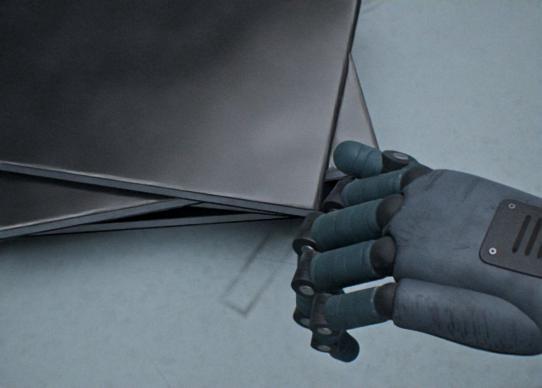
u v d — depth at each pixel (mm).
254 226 889
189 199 857
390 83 945
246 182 851
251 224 890
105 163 860
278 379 834
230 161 859
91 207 855
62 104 884
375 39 964
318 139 866
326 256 631
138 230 889
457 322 586
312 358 840
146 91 888
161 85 890
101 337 850
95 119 878
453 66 951
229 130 871
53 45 909
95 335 851
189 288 867
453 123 927
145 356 843
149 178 854
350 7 920
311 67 895
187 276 871
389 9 978
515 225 596
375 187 645
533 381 829
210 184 851
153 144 867
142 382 834
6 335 852
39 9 925
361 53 958
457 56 955
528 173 905
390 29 969
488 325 583
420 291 591
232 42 907
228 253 879
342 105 891
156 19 918
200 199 855
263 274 871
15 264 878
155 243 884
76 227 885
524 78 945
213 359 841
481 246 592
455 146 917
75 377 837
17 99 887
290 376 834
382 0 982
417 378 832
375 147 874
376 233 624
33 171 865
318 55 900
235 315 856
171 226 890
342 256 622
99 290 867
